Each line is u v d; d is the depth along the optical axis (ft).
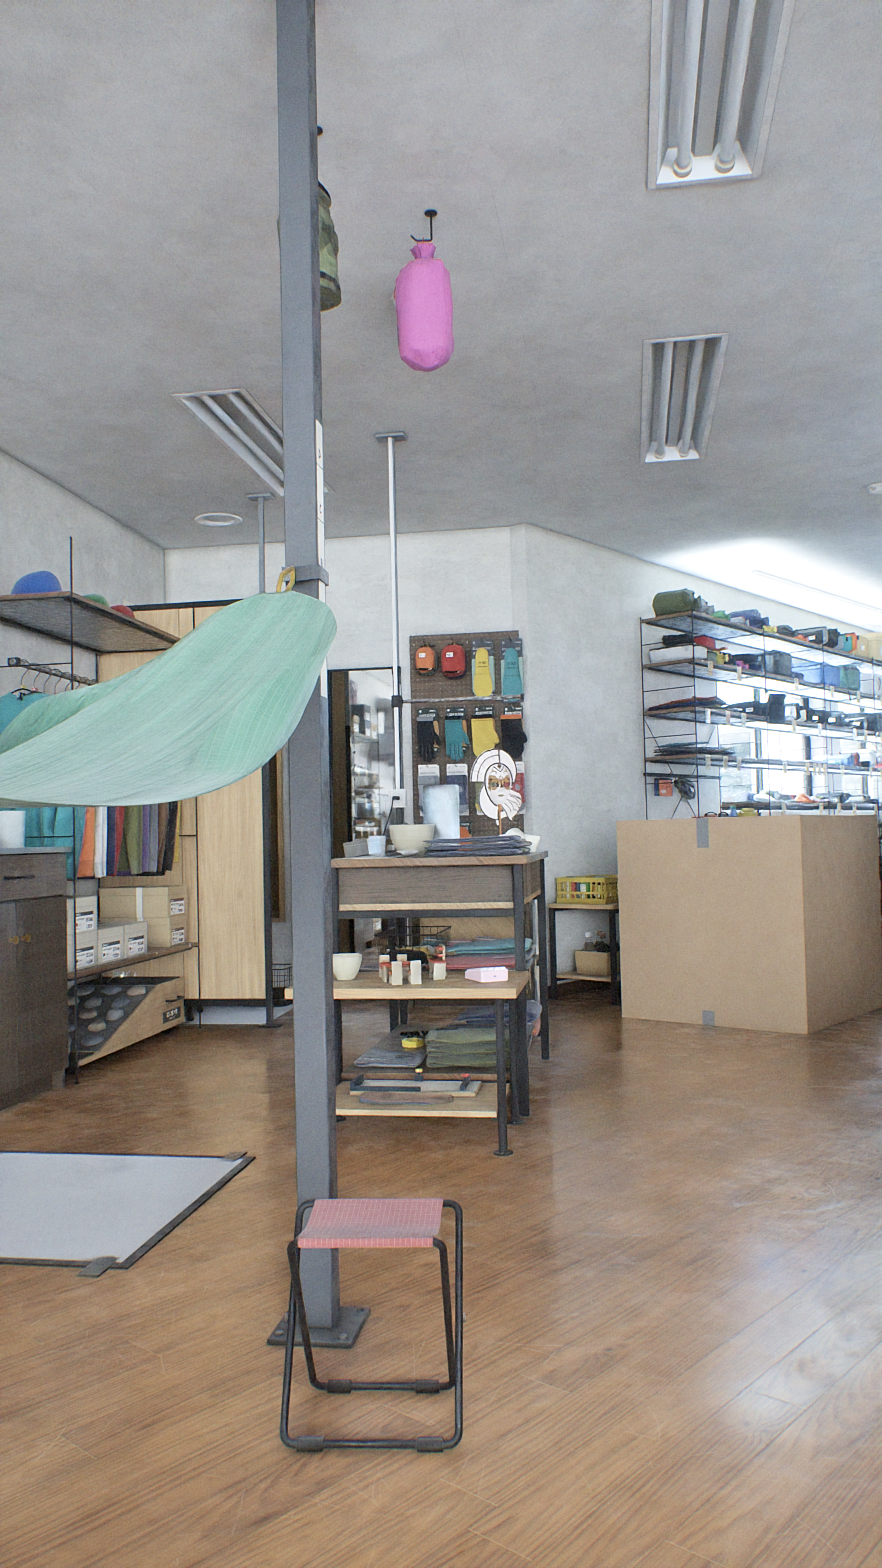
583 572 20.927
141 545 19.850
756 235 10.268
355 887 11.906
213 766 3.649
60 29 7.433
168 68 7.846
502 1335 6.434
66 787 3.343
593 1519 4.672
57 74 7.873
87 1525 4.705
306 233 6.735
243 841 17.540
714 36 7.906
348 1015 18.279
